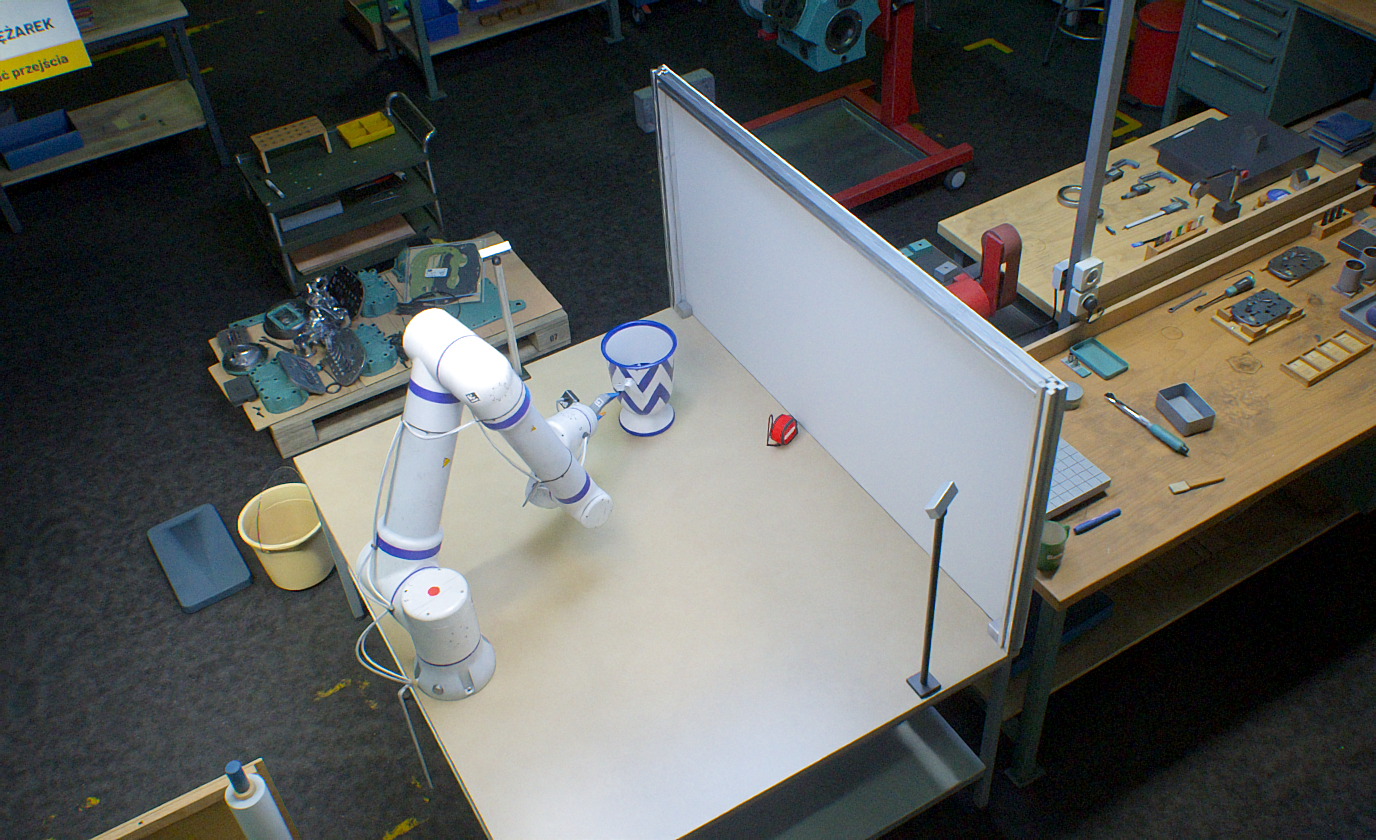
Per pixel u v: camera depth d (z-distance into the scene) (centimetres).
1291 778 368.6
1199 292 391.0
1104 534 324.4
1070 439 349.6
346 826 375.0
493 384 282.2
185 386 523.8
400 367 500.9
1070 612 390.4
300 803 381.4
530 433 299.6
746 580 340.2
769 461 371.8
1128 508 330.3
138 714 407.9
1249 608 412.9
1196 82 588.3
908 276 293.5
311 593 440.2
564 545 352.9
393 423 392.9
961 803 369.0
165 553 452.7
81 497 480.5
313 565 434.4
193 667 420.1
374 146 547.5
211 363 533.6
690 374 401.5
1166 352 372.9
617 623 332.3
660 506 361.4
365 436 389.4
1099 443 347.8
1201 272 390.0
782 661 320.7
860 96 620.5
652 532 354.5
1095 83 656.5
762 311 375.8
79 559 457.8
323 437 493.7
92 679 418.9
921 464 328.0
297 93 697.0
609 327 536.0
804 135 607.6
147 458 494.0
